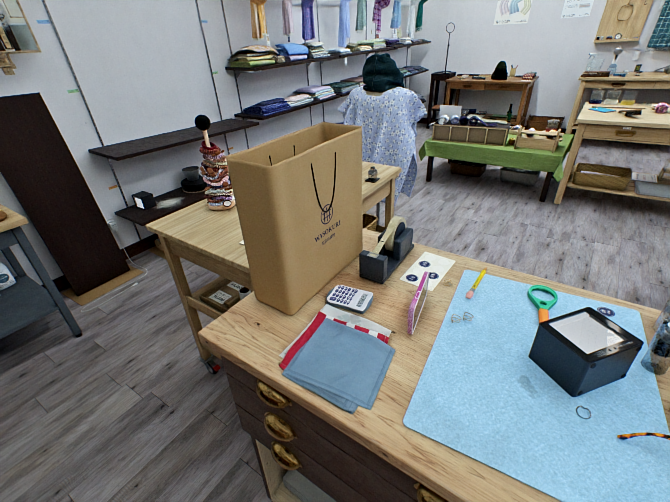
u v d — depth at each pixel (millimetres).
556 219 3015
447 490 511
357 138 849
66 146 2221
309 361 690
